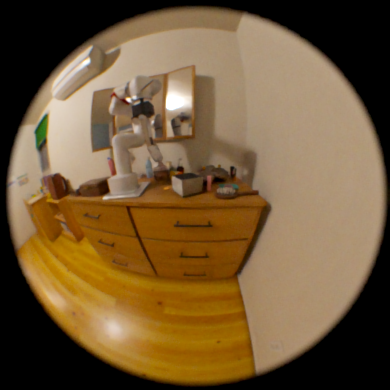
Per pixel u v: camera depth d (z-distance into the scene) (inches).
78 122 21.28
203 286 27.08
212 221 17.28
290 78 6.26
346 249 2.95
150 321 15.05
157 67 17.14
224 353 7.04
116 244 21.00
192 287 26.77
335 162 4.96
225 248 20.22
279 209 15.38
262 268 17.64
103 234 19.88
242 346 8.02
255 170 23.81
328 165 5.96
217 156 29.44
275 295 11.08
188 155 29.40
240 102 22.58
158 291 24.49
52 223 27.24
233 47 12.66
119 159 15.74
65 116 17.92
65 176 30.36
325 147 5.88
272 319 8.49
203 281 28.76
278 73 7.73
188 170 31.17
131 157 28.99
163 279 28.73
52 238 24.97
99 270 25.49
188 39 11.39
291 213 12.44
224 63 16.70
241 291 23.99
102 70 13.08
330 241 5.24
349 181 3.49
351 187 3.29
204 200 15.94
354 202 2.93
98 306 13.29
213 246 19.88
